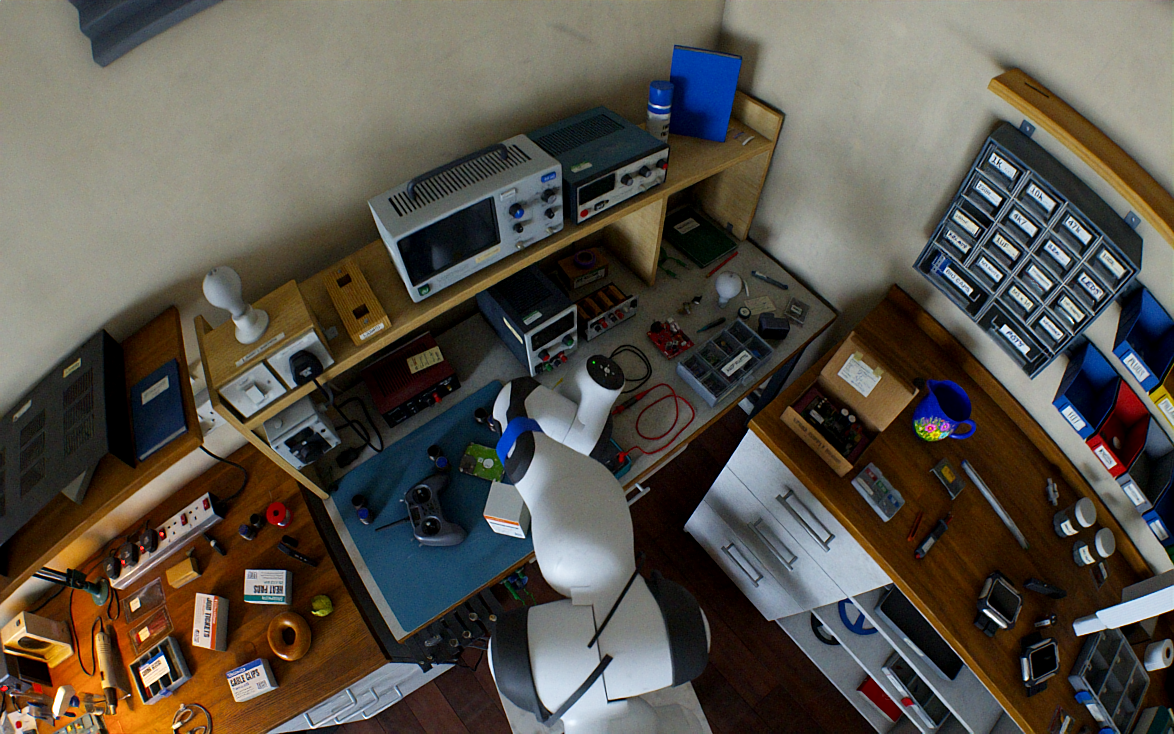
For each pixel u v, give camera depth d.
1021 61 0.586
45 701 0.574
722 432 1.935
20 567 0.416
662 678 0.413
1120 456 0.647
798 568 1.117
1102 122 0.511
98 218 0.512
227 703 0.726
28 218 0.409
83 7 0.299
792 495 0.983
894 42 0.779
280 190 0.737
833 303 1.335
